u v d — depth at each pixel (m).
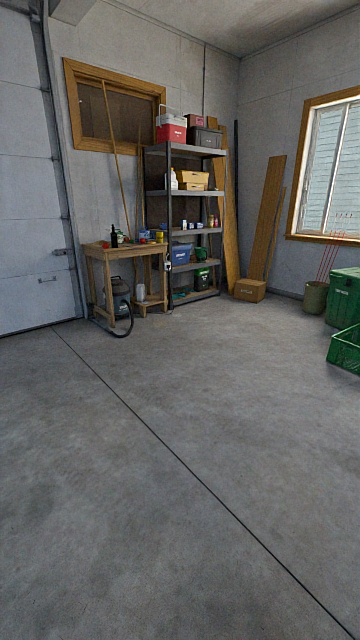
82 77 2.711
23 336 2.919
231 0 2.650
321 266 3.596
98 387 2.117
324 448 1.590
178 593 1.005
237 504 1.298
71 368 2.358
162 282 3.385
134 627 0.925
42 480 1.413
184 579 1.042
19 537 1.173
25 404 1.942
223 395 2.025
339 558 1.101
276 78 3.443
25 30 2.280
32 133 2.514
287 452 1.565
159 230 3.394
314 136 3.379
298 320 3.288
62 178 2.774
